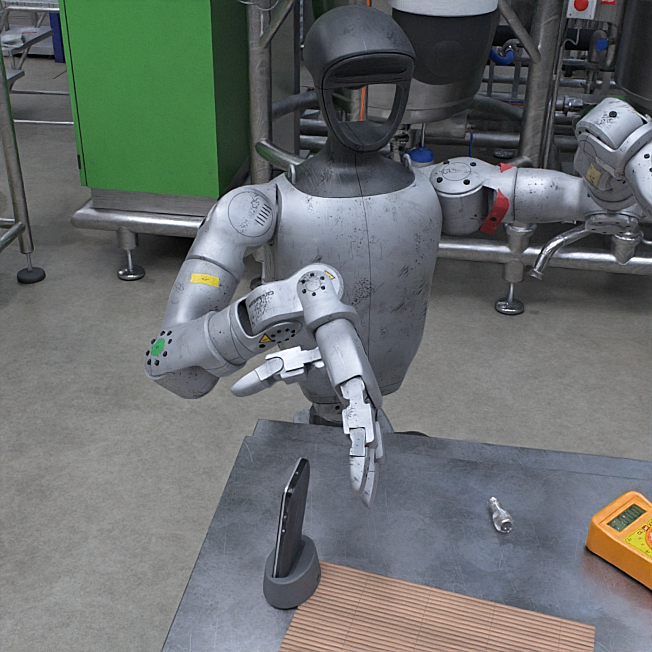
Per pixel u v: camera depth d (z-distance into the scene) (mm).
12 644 1857
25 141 4597
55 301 3133
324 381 1139
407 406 2619
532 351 2897
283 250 1043
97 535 2137
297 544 856
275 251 1062
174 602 1962
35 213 3798
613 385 2734
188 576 2029
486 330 3009
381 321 1107
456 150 4589
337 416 1204
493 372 2785
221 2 2908
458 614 835
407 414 2585
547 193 1063
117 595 1977
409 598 851
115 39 2887
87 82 2973
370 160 1052
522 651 800
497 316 3093
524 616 835
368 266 1056
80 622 1910
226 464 2375
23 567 2044
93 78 2963
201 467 2363
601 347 2926
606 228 1047
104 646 1857
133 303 3130
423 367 2804
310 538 877
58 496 2255
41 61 6013
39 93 4987
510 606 845
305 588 841
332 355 839
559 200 1066
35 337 2921
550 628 823
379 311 1096
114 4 2831
